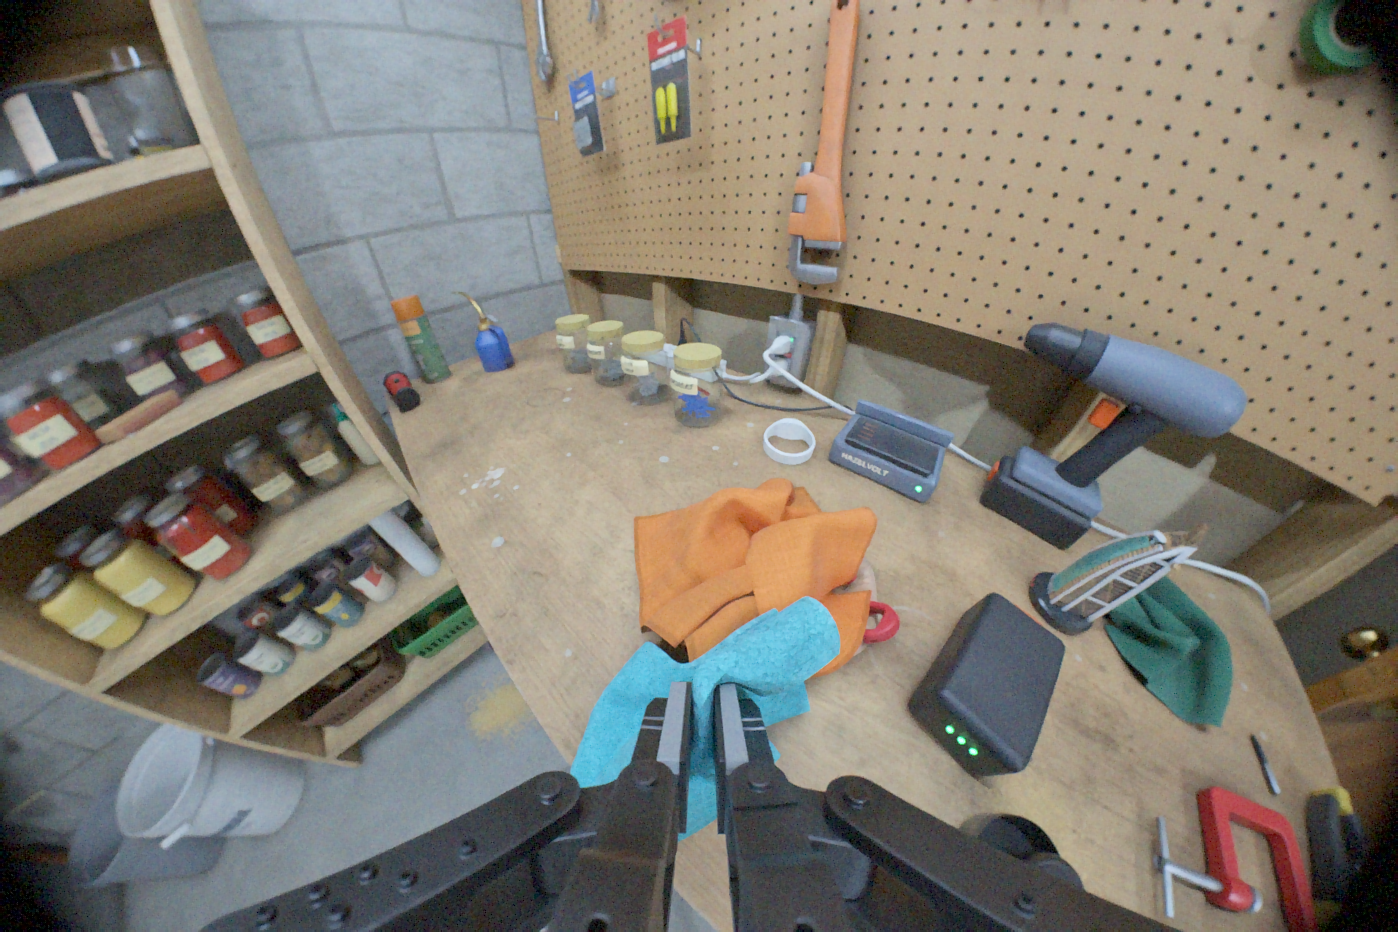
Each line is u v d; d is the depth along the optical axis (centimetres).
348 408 43.1
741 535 28.1
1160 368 17.0
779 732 19.0
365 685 64.2
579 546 31.7
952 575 27.6
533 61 49.3
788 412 52.0
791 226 37.1
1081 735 15.1
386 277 56.7
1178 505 29.0
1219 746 10.6
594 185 59.3
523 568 29.5
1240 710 11.6
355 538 68.2
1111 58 11.9
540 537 32.5
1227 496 23.6
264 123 28.4
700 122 39.4
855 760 17.1
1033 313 27.2
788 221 40.5
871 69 24.3
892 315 49.1
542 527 33.6
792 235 38.2
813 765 17.2
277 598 58.0
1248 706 11.5
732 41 30.0
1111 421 22.7
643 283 84.2
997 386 42.8
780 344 48.1
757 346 71.1
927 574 28.0
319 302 48.5
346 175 42.2
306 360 35.7
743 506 27.2
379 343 61.2
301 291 38.5
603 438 46.7
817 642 9.3
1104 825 10.5
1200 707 12.5
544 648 23.6
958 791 14.6
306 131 33.8
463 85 47.9
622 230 61.4
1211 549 26.5
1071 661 19.4
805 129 32.2
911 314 36.6
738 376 63.1
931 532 31.9
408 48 37.4
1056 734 15.7
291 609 51.0
